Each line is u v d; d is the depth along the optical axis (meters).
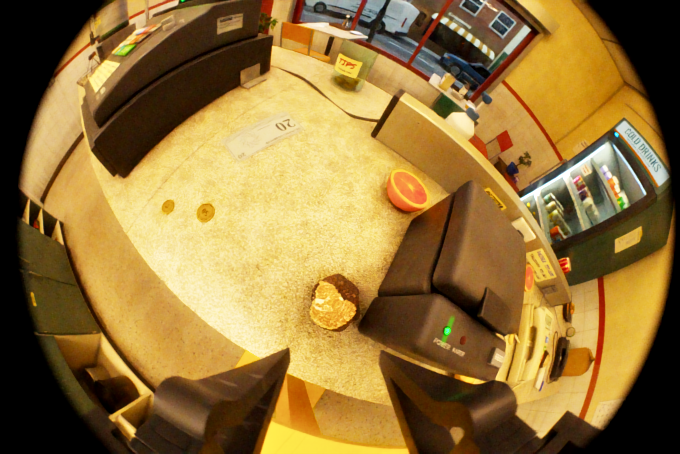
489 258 0.142
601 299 0.364
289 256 0.222
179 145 0.218
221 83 0.252
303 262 0.225
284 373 0.077
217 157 0.235
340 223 0.259
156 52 0.092
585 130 0.728
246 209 0.225
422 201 0.269
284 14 1.472
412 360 0.216
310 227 0.244
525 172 1.770
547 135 1.287
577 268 0.585
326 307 0.176
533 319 0.280
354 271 0.241
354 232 0.261
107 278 0.572
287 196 0.249
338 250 0.244
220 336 0.823
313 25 1.215
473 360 0.113
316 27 1.197
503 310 0.124
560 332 0.422
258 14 0.186
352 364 0.195
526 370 0.214
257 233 0.219
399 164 0.342
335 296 0.177
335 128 0.326
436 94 1.853
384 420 0.863
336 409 0.837
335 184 0.280
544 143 1.390
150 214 0.172
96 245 0.575
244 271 0.198
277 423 0.149
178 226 0.185
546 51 0.551
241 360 0.801
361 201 0.283
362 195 0.287
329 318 0.174
